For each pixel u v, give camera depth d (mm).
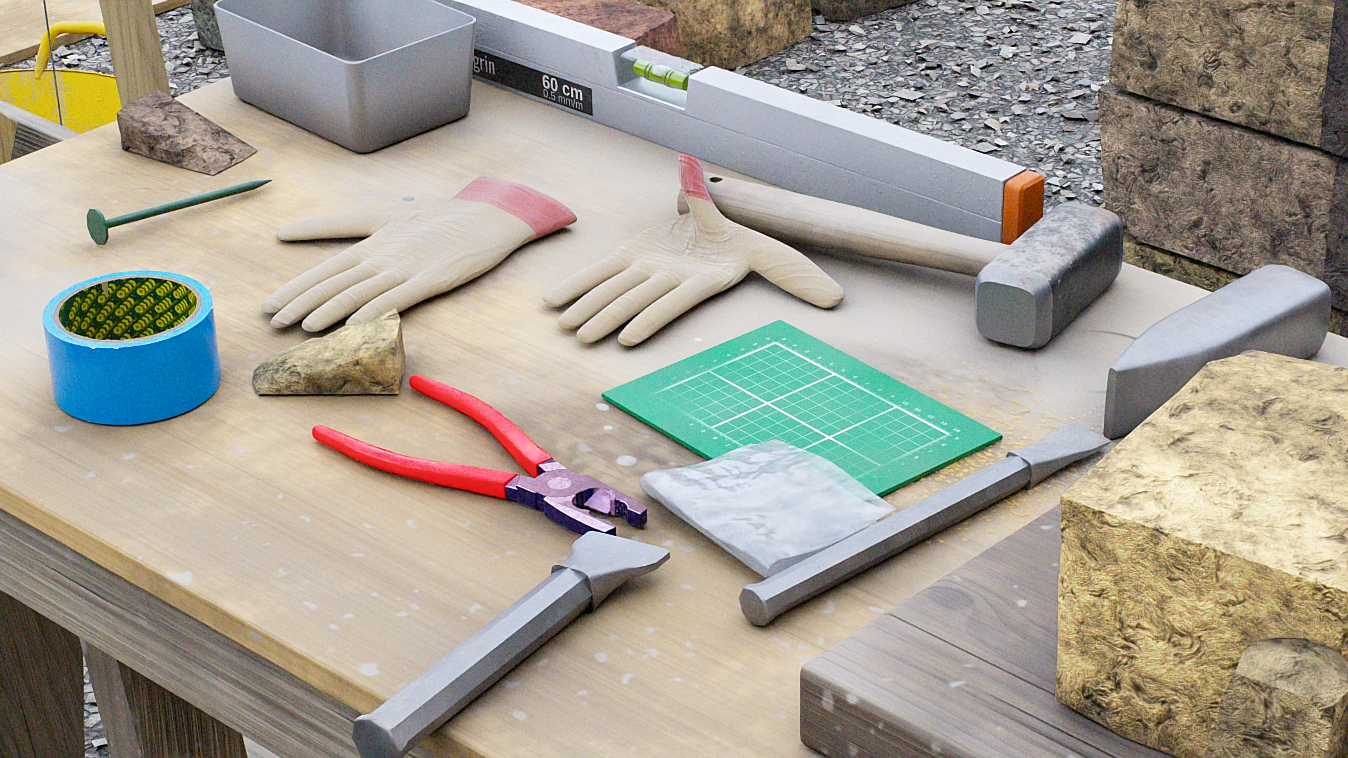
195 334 1524
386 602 1366
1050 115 3704
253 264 1698
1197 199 2184
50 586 1501
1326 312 1548
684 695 1291
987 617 1262
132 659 1469
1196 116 2160
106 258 1710
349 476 1473
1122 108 2202
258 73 1884
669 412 1517
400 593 1372
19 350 1607
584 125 1873
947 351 1580
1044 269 1565
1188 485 1151
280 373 1554
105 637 1480
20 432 1523
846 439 1487
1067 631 1177
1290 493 1144
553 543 1410
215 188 1797
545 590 1329
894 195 1713
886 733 1205
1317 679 1074
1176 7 2134
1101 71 3845
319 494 1457
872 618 1344
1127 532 1133
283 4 1936
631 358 1581
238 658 1393
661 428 1502
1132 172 2220
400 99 1835
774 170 1777
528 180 1797
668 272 1644
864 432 1493
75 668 1777
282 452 1497
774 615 1335
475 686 1278
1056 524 1330
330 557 1403
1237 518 1129
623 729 1269
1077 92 3760
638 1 3896
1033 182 1648
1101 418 1509
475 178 1802
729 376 1551
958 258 1625
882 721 1204
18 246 1728
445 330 1617
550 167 1814
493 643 1293
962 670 1225
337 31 1972
